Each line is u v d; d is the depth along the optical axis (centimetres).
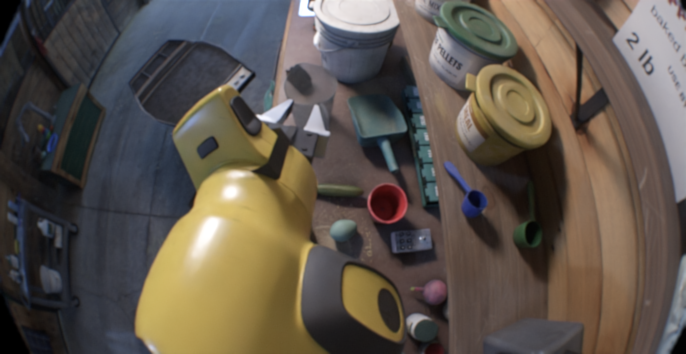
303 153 23.0
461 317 34.4
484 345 30.5
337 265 13.7
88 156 151.6
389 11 72.5
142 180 158.2
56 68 108.6
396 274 69.3
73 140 127.7
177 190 159.3
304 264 13.3
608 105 23.8
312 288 12.1
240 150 15.7
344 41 72.2
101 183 151.2
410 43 55.5
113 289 121.4
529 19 39.1
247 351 7.6
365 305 13.0
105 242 134.2
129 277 129.0
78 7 108.1
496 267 37.9
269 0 246.1
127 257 134.4
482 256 38.5
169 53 116.5
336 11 70.1
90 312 104.9
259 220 12.8
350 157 81.5
